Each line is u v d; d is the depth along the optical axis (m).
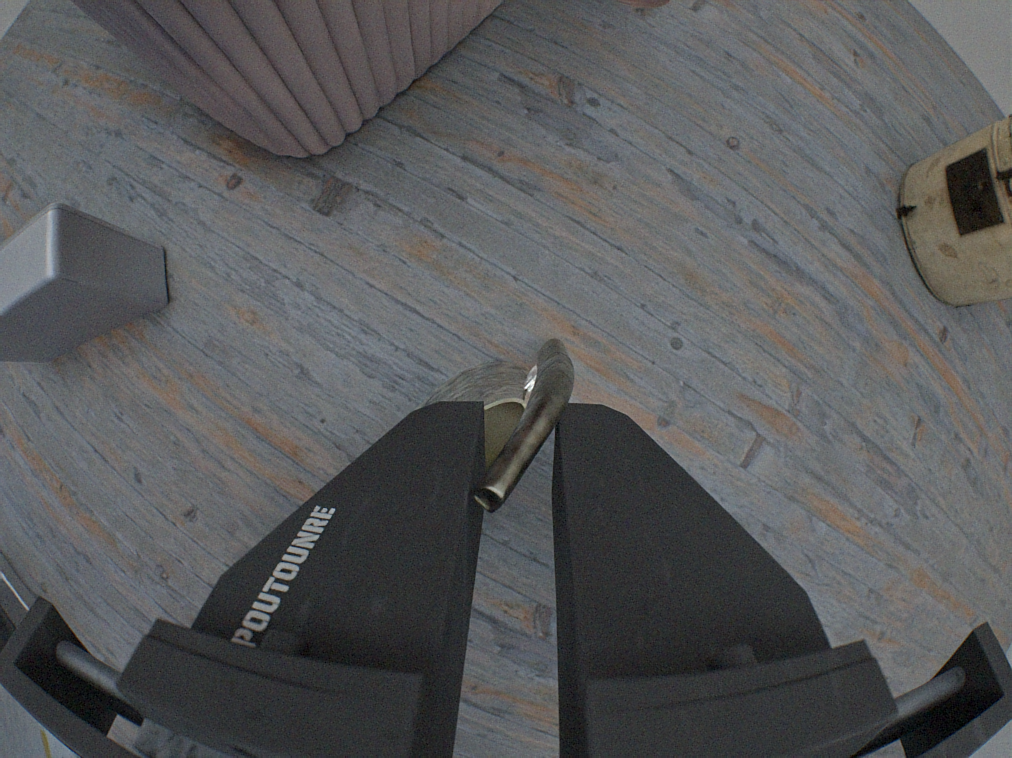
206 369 0.216
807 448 0.232
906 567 0.235
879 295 0.237
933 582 0.237
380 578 0.062
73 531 0.207
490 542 0.222
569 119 0.229
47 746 0.810
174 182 0.217
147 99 0.217
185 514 0.214
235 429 0.217
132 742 0.202
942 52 0.256
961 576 0.240
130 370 0.214
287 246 0.220
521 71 0.229
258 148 0.220
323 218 0.221
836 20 0.245
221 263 0.218
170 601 0.211
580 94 0.230
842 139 0.240
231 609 0.054
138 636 0.208
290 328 0.219
